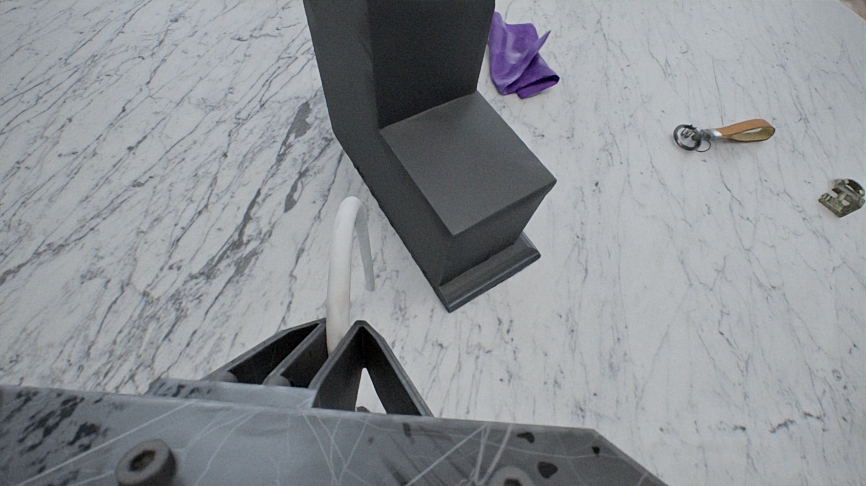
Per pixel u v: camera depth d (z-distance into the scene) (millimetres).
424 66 230
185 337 285
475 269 318
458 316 317
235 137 378
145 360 275
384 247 340
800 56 571
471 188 239
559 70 487
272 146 378
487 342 310
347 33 219
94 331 280
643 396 303
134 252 311
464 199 234
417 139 253
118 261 306
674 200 405
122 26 434
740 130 443
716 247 382
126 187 338
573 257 357
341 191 362
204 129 378
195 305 297
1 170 332
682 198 408
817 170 454
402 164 243
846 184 447
